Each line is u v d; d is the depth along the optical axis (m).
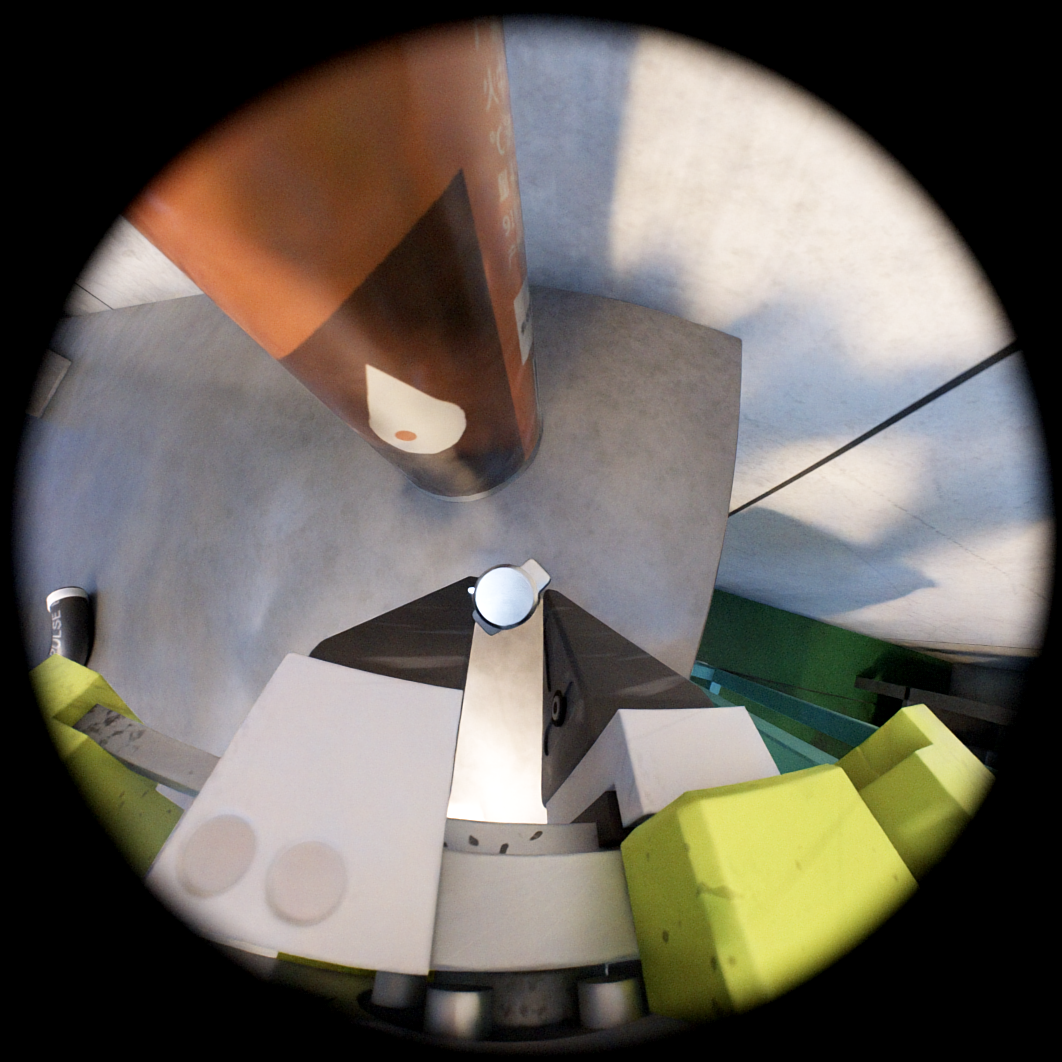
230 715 0.115
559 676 0.068
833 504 0.269
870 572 0.374
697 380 0.133
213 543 0.134
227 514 0.137
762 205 0.085
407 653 0.052
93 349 0.212
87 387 0.194
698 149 0.075
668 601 0.115
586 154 0.090
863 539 0.301
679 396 0.132
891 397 0.134
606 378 0.136
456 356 0.057
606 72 0.060
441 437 0.080
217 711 0.116
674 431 0.128
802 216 0.081
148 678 0.121
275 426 0.145
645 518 0.122
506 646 0.116
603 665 0.062
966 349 0.085
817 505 0.285
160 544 0.138
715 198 0.091
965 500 0.163
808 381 0.159
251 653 0.121
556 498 0.126
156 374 0.175
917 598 0.380
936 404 0.118
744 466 0.282
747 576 0.657
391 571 0.124
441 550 0.125
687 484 0.124
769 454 0.248
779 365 0.160
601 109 0.072
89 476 0.162
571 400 0.134
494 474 0.113
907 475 0.179
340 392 0.057
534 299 0.149
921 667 0.774
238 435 0.147
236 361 0.162
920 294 0.080
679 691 0.056
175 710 0.117
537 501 0.126
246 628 0.124
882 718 0.758
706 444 0.126
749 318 0.141
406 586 0.123
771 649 0.858
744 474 0.295
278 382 0.152
